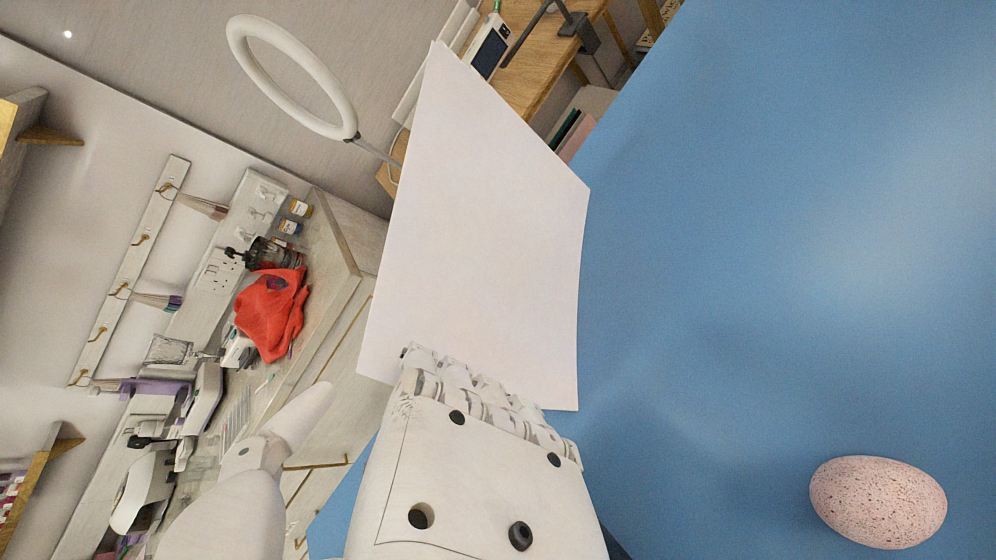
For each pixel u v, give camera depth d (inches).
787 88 15.98
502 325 14.12
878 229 12.66
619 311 18.09
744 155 16.35
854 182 13.48
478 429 4.50
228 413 37.39
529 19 32.48
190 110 33.61
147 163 33.46
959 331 10.81
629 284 18.16
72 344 38.24
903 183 12.58
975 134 11.79
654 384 16.00
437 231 11.90
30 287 33.99
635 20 52.86
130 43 29.53
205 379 39.82
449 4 39.75
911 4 13.93
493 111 14.90
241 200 37.36
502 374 13.83
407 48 39.98
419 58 41.15
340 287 28.31
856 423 11.64
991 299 10.59
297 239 39.42
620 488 15.66
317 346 30.18
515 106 29.96
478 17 39.01
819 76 15.29
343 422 38.59
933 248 11.66
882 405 11.38
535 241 16.62
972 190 11.47
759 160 15.87
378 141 43.81
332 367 33.58
